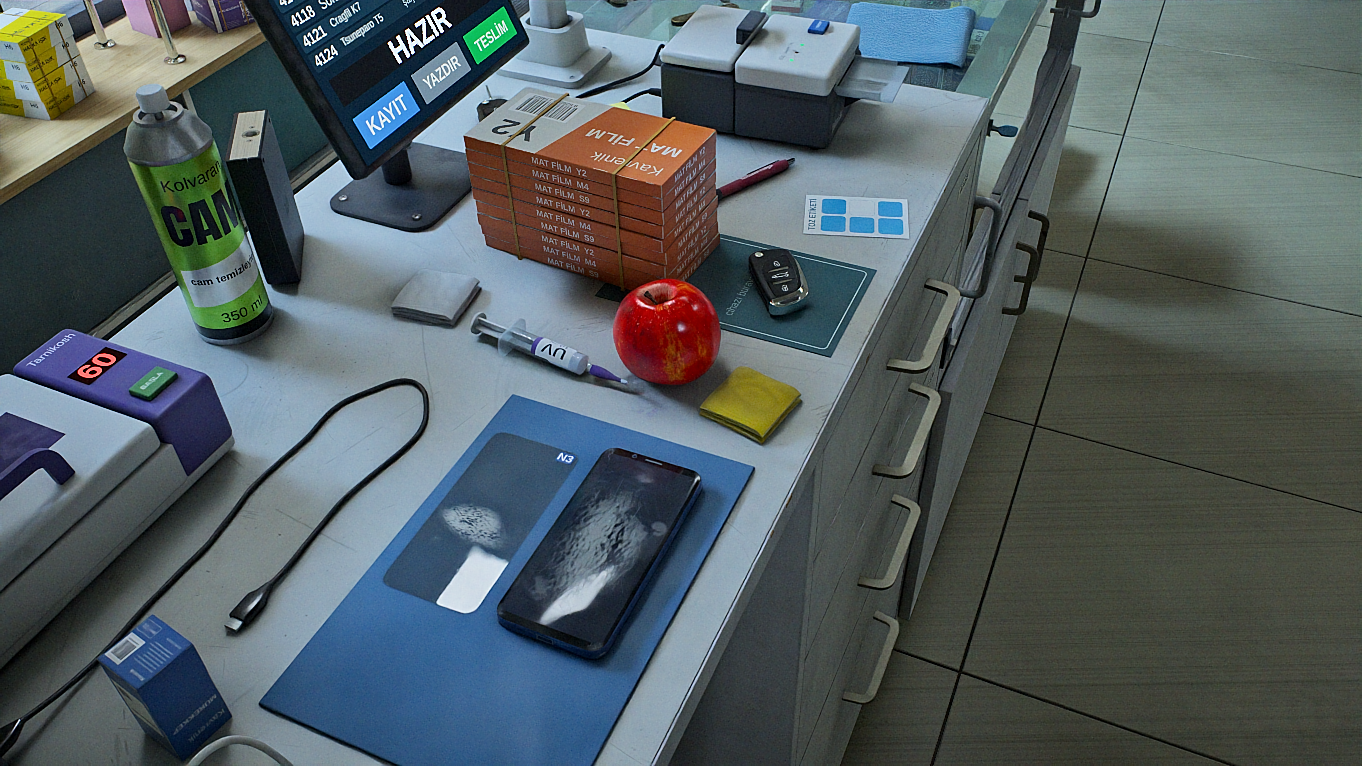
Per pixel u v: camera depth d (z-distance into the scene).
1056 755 1.615
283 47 0.805
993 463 2.054
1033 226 1.957
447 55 0.934
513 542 0.702
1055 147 1.946
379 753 0.595
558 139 0.869
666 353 0.773
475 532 0.707
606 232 0.867
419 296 0.882
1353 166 2.785
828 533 0.914
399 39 0.892
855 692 1.437
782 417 0.781
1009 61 1.206
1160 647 1.748
